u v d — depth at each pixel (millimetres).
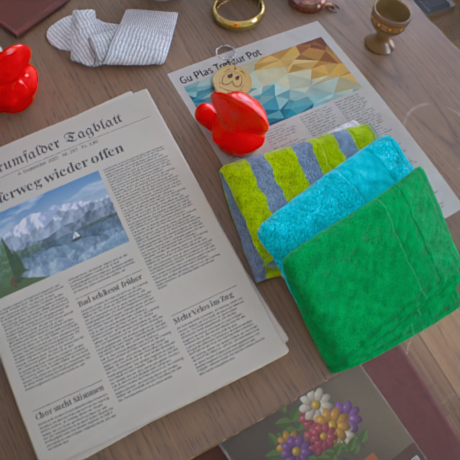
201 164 527
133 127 529
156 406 418
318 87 576
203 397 434
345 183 464
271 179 485
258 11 623
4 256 465
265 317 453
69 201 491
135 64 569
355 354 439
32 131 537
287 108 561
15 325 440
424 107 573
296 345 456
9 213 483
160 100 559
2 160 507
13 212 484
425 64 602
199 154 532
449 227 511
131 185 501
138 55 564
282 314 467
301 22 619
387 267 451
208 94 564
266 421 628
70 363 429
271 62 588
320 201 456
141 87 565
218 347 441
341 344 438
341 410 637
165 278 464
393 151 484
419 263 457
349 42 609
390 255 450
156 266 468
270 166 488
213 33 604
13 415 419
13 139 532
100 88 563
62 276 460
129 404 418
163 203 494
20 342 434
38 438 402
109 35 571
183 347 439
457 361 1200
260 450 613
